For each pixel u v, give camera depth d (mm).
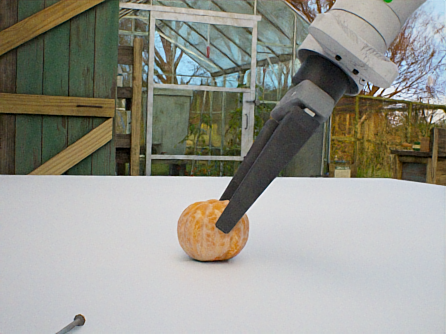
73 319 398
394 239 757
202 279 519
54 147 3169
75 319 383
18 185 1287
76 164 3229
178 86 5569
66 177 1536
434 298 480
